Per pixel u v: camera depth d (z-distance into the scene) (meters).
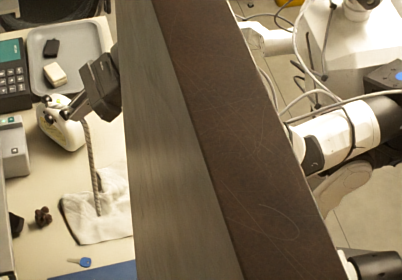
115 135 1.809
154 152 0.544
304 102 3.204
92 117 1.846
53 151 1.771
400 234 2.760
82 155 1.765
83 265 1.563
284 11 3.608
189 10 0.428
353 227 2.780
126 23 0.580
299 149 1.223
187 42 0.409
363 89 1.421
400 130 1.307
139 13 0.494
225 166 0.352
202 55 0.403
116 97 1.246
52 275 1.547
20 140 1.705
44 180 1.713
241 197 0.341
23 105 1.842
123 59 0.651
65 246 1.596
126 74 0.647
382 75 1.334
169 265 0.580
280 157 0.357
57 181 1.712
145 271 0.828
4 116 1.843
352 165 1.700
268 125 0.370
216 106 0.378
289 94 3.234
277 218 0.333
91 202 1.640
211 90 0.385
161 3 0.431
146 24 0.470
